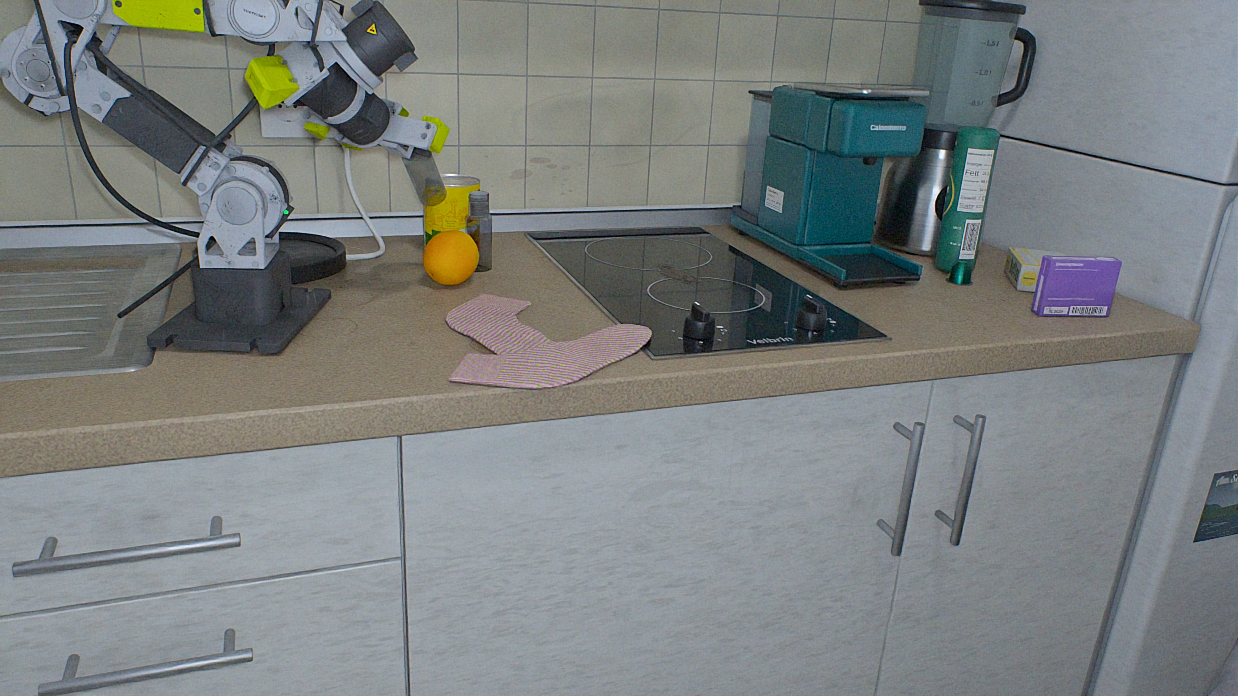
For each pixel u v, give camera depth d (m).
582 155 1.428
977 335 1.082
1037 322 1.140
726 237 1.458
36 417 0.759
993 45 1.307
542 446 0.922
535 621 0.994
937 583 1.194
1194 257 1.178
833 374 0.991
